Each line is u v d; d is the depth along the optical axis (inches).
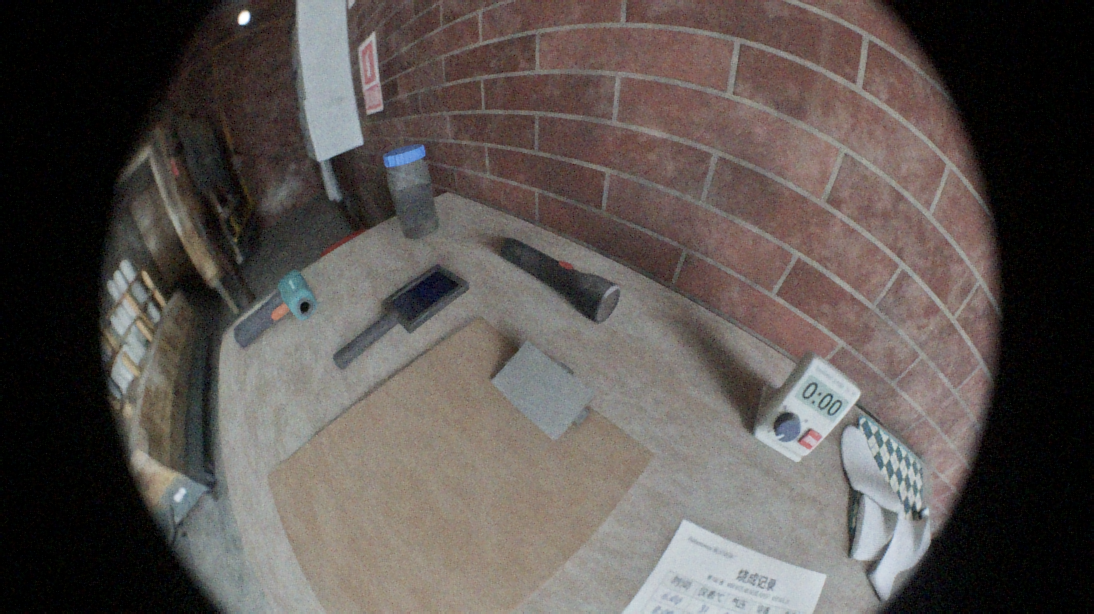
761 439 7.24
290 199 101.94
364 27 15.51
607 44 8.02
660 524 5.85
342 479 5.97
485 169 18.10
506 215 18.47
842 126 4.06
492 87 13.12
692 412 8.52
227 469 4.26
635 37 7.14
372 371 9.31
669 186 10.72
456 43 12.07
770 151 6.80
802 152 5.86
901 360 4.91
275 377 8.24
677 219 11.38
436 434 7.72
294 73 19.54
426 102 17.62
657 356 10.33
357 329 10.78
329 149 28.28
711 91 6.95
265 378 8.06
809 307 8.50
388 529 5.20
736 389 9.05
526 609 4.07
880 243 4.75
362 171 39.81
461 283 12.59
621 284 13.40
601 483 6.83
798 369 6.36
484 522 5.87
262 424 6.47
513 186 17.32
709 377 9.53
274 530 3.68
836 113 3.97
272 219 96.63
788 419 6.20
